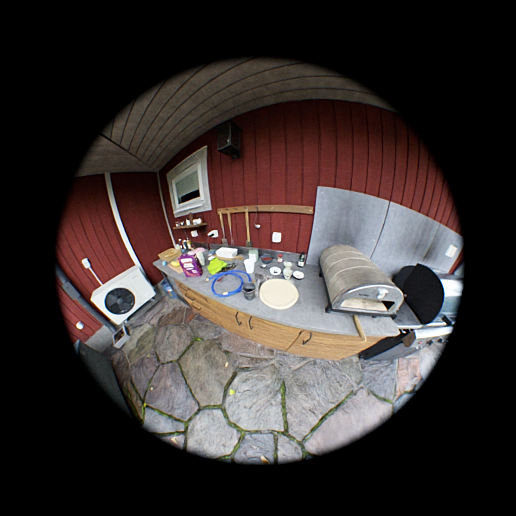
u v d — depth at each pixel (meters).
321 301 0.547
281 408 0.397
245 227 1.012
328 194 0.588
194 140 0.634
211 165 0.768
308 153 0.495
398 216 0.387
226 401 0.447
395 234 0.454
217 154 0.689
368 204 0.484
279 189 0.722
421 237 0.309
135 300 0.864
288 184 0.676
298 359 0.806
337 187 0.547
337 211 0.620
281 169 0.630
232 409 0.387
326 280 0.545
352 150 0.357
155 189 1.092
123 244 0.832
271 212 0.855
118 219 0.673
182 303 1.494
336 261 0.511
